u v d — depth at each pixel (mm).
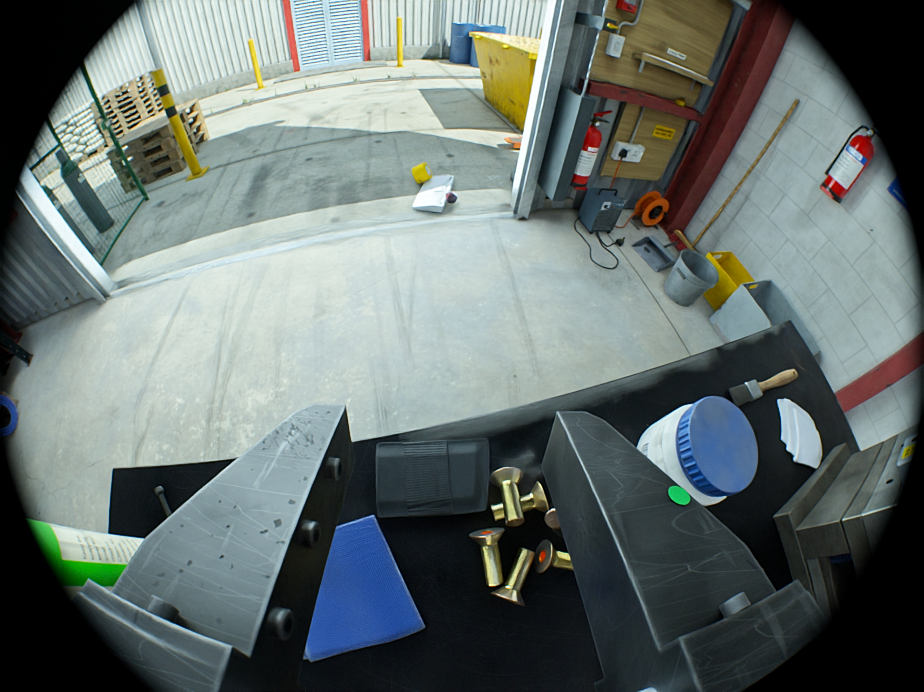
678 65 1169
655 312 1633
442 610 216
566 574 237
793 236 1249
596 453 79
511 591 211
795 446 297
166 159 2364
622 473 72
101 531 747
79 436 946
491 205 2056
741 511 261
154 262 1645
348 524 246
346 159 2381
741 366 375
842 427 317
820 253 1096
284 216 1909
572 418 94
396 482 268
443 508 259
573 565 70
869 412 860
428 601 220
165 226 1874
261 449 71
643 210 2012
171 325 1376
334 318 1467
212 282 1558
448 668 186
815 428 318
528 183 1757
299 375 1291
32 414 914
